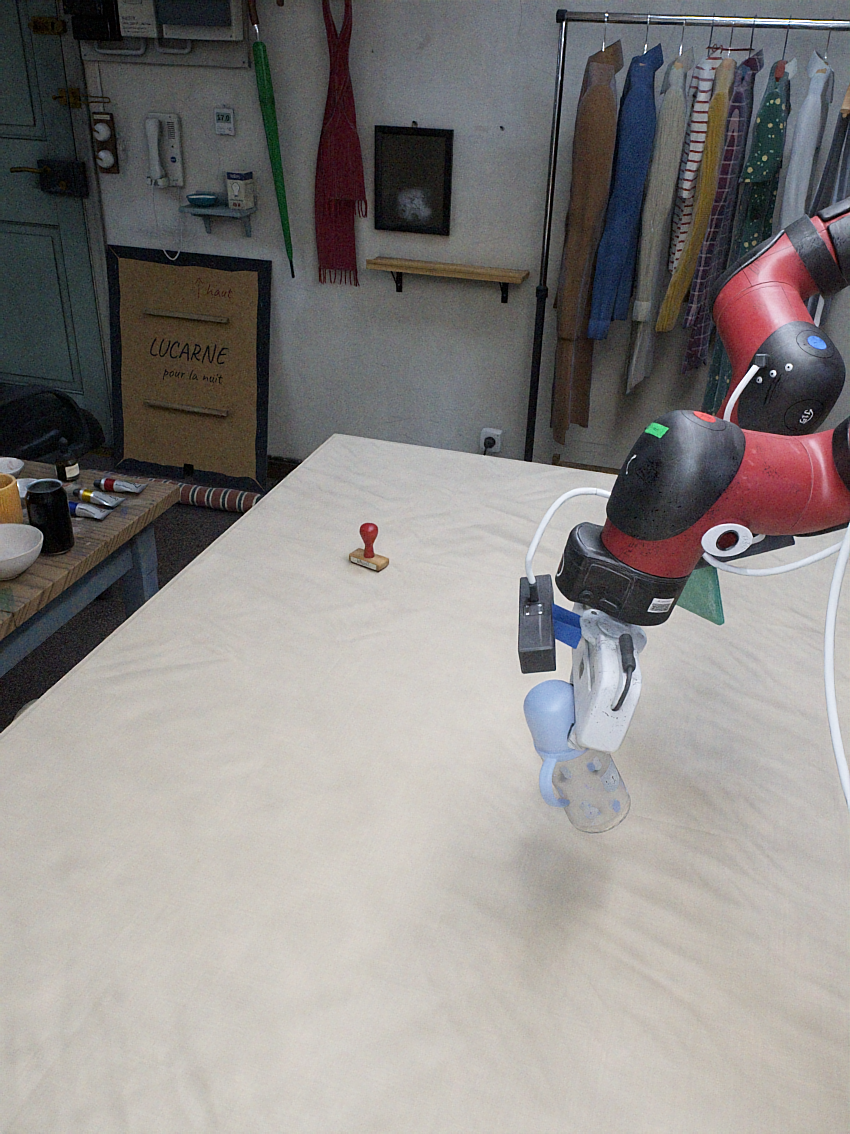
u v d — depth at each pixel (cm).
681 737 124.1
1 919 96.6
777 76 239.6
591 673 86.9
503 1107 81.3
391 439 357.5
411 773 116.8
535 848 106.8
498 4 283.6
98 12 307.3
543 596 91.0
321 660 136.6
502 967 93.3
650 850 107.0
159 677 132.1
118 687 129.9
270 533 169.3
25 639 165.1
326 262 330.7
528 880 102.8
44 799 111.3
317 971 92.3
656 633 145.0
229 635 141.4
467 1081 83.2
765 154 240.0
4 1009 87.9
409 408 349.8
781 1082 83.9
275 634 141.9
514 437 343.0
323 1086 82.5
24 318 381.2
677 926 98.1
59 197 352.7
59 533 164.7
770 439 81.1
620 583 83.1
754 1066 85.2
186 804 111.2
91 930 95.7
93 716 124.5
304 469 193.3
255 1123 79.6
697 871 104.5
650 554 80.8
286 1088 82.2
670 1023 88.6
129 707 126.2
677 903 100.7
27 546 163.3
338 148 309.4
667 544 80.0
